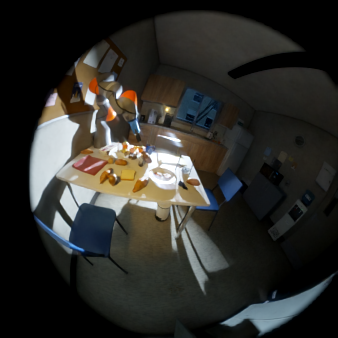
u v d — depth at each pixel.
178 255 0.846
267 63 0.412
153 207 1.268
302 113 0.914
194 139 2.279
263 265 0.880
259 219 1.835
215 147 2.540
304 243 0.772
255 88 1.344
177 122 2.424
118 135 1.279
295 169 1.457
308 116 0.807
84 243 0.223
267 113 2.141
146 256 0.698
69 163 0.298
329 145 0.548
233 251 1.067
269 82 0.860
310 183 1.073
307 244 0.698
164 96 1.680
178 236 0.955
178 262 0.775
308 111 0.694
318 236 0.537
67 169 0.260
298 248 0.846
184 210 1.450
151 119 1.793
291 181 1.537
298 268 0.582
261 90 1.284
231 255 1.006
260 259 0.982
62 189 0.237
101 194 0.969
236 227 1.489
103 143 0.654
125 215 0.962
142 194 0.490
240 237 1.317
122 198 1.131
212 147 2.520
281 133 1.787
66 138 0.211
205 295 0.492
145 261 0.648
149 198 0.490
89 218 0.373
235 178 1.006
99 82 0.173
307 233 0.801
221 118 2.423
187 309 0.314
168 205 1.071
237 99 2.292
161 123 2.317
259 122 2.481
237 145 2.513
